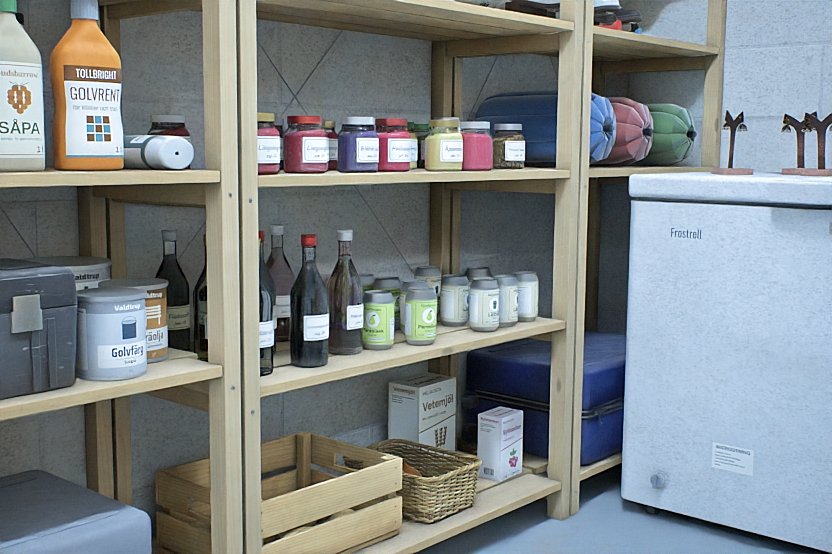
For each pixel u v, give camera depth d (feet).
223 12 5.371
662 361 8.167
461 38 8.528
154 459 7.054
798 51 9.358
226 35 5.398
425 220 8.961
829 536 7.408
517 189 8.351
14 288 4.774
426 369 9.154
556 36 7.979
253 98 5.571
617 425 8.996
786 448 7.561
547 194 10.331
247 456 5.767
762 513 7.728
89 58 4.999
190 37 6.964
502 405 9.139
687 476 8.112
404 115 8.637
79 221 6.424
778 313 7.510
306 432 7.654
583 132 8.056
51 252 6.341
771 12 9.488
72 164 5.008
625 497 8.505
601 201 10.850
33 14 6.116
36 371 4.882
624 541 7.915
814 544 7.486
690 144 9.563
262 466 7.374
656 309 8.161
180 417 7.186
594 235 10.776
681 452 8.127
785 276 7.452
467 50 8.560
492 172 7.235
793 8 9.353
